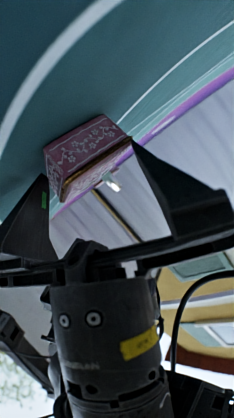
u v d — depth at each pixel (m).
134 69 0.093
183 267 1.688
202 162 0.857
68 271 0.075
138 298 0.077
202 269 1.604
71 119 0.105
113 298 0.071
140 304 0.076
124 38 0.058
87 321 0.065
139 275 0.089
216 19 0.070
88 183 0.142
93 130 0.123
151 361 0.063
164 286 2.055
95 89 0.089
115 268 0.102
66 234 0.957
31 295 0.669
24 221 0.115
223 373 2.738
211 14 0.062
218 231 0.070
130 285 0.078
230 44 0.132
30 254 0.115
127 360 0.058
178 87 0.205
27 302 0.647
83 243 0.096
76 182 0.113
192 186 0.075
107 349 0.060
